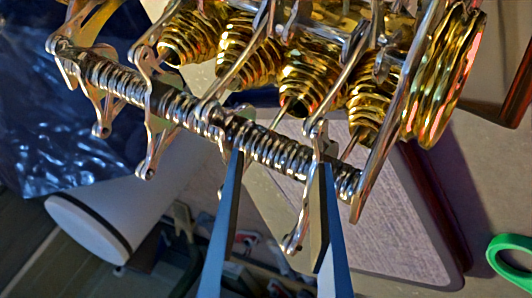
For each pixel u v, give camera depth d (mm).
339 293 124
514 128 343
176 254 3981
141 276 3978
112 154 1564
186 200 3142
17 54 1424
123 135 1545
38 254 3753
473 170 436
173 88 219
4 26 1393
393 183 458
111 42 1446
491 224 475
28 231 3979
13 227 4063
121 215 1817
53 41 205
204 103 183
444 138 427
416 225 488
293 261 787
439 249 496
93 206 1783
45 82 1456
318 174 159
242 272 3257
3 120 1536
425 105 166
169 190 1958
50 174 1621
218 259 126
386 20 258
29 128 1538
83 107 1496
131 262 1932
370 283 704
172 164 1945
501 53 297
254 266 3214
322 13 263
